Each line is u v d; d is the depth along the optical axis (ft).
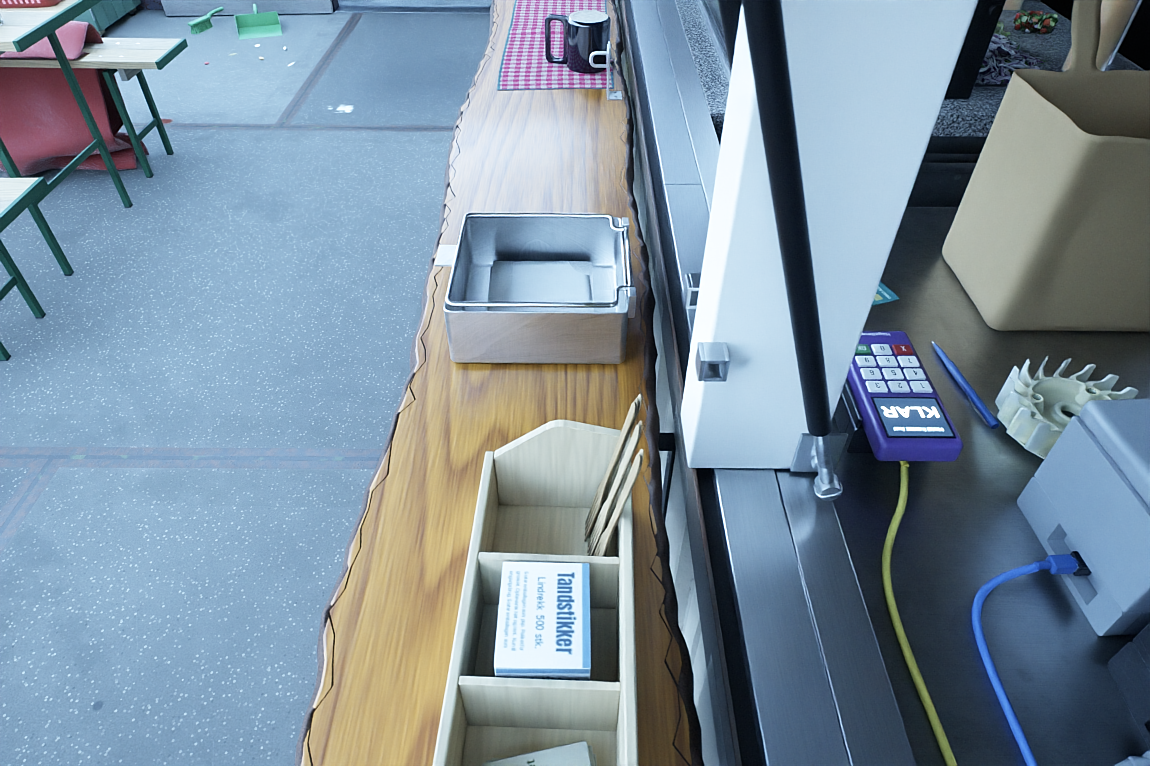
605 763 1.642
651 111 4.111
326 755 1.669
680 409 2.458
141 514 5.888
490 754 1.654
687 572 2.513
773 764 1.599
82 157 8.492
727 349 1.851
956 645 1.978
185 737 4.636
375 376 7.095
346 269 8.410
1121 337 2.937
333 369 7.164
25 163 9.617
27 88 9.306
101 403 6.802
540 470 2.049
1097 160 2.454
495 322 2.500
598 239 2.992
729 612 1.907
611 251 3.031
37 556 5.597
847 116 1.475
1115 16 4.241
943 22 1.356
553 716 1.647
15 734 4.645
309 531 5.778
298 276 8.302
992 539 2.227
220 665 4.979
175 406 6.779
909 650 1.942
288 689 4.862
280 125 11.194
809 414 1.860
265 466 6.261
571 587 1.697
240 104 11.752
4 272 8.319
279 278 8.272
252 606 5.301
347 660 1.833
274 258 8.563
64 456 6.329
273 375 7.096
